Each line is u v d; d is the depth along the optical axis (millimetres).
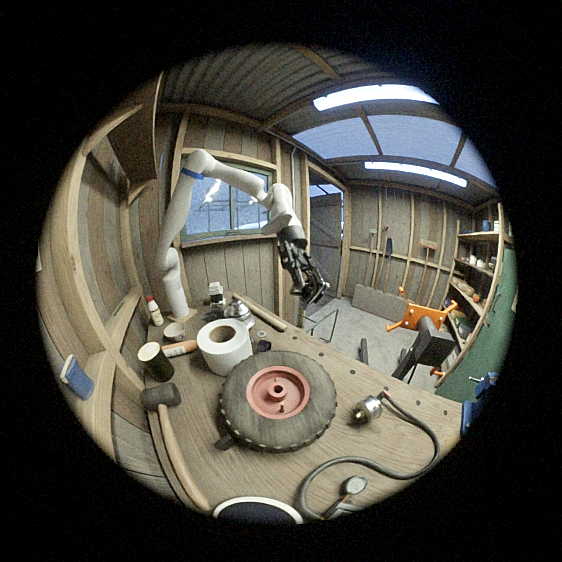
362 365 328
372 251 1960
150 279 619
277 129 754
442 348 270
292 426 152
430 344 314
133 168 240
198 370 326
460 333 480
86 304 98
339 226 2137
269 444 124
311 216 2589
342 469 78
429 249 1214
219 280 958
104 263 245
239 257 1021
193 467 70
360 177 1579
